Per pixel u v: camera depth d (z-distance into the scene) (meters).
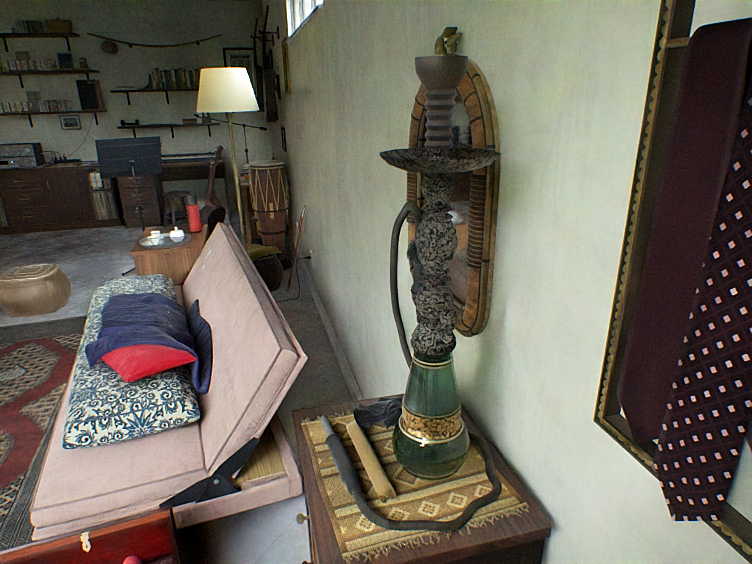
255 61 5.967
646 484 0.611
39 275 3.589
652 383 0.538
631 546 0.648
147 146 4.108
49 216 5.923
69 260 4.897
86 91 5.748
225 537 1.776
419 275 0.863
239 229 5.922
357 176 1.988
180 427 1.755
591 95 0.633
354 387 2.520
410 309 1.488
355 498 0.826
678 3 0.472
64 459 1.600
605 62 0.602
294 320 3.494
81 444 1.580
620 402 0.591
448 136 0.709
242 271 2.201
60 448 1.654
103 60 5.894
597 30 0.609
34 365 2.942
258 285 2.078
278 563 1.673
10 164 5.655
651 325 0.530
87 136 6.129
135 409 1.649
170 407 1.685
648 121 0.520
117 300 2.407
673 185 0.483
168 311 2.341
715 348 0.455
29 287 3.536
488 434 1.045
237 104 3.001
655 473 0.565
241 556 1.701
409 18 1.234
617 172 0.603
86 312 3.686
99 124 6.116
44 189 5.811
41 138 6.016
